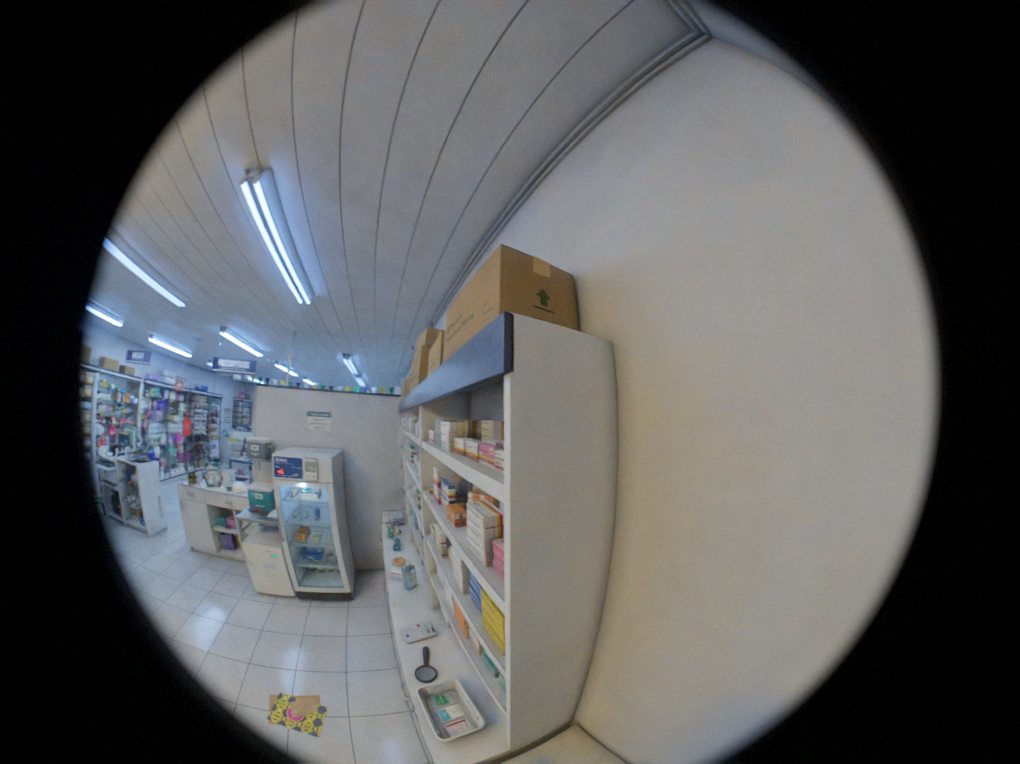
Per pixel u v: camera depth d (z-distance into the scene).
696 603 0.215
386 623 1.318
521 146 0.606
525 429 0.321
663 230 0.339
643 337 0.391
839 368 0.112
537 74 0.324
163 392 1.632
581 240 0.538
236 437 3.559
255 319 1.629
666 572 0.282
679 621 0.224
